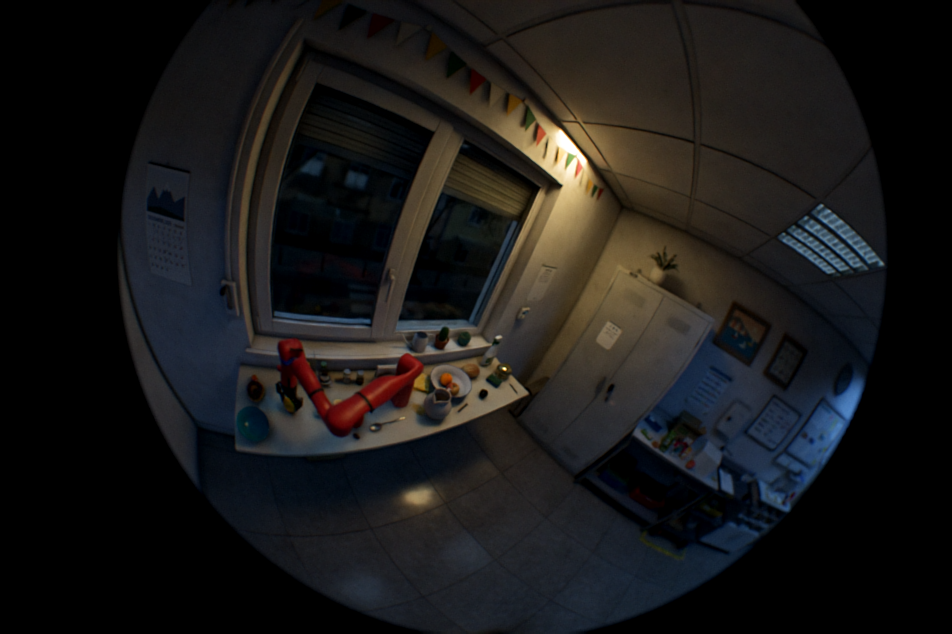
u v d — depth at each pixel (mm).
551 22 403
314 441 425
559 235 1531
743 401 826
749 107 245
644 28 276
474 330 1540
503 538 643
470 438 1558
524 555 496
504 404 1158
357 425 594
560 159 1189
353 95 531
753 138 317
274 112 367
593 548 512
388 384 633
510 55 646
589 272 2199
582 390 1584
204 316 270
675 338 1187
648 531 547
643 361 1312
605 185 1689
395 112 660
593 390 1520
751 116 262
